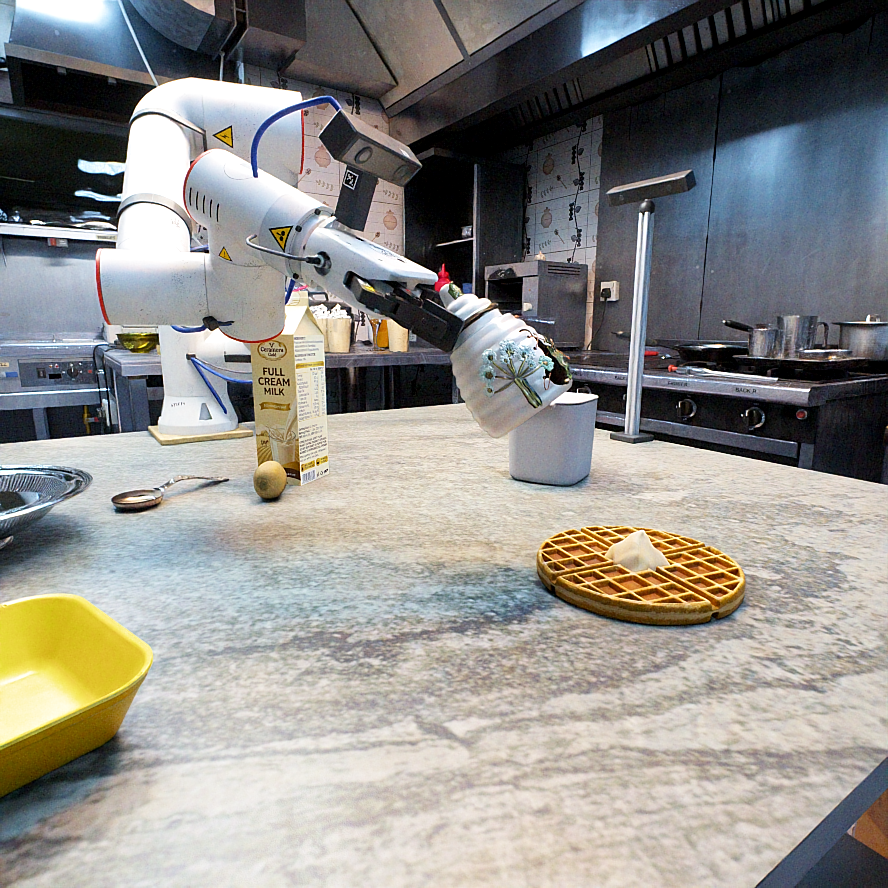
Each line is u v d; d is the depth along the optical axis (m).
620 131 2.672
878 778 0.304
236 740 0.315
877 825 1.027
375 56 2.768
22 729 0.318
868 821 1.051
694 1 1.642
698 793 0.281
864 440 1.471
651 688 0.362
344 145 0.472
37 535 0.616
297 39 2.429
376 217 3.162
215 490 0.784
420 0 2.393
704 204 2.375
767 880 0.241
